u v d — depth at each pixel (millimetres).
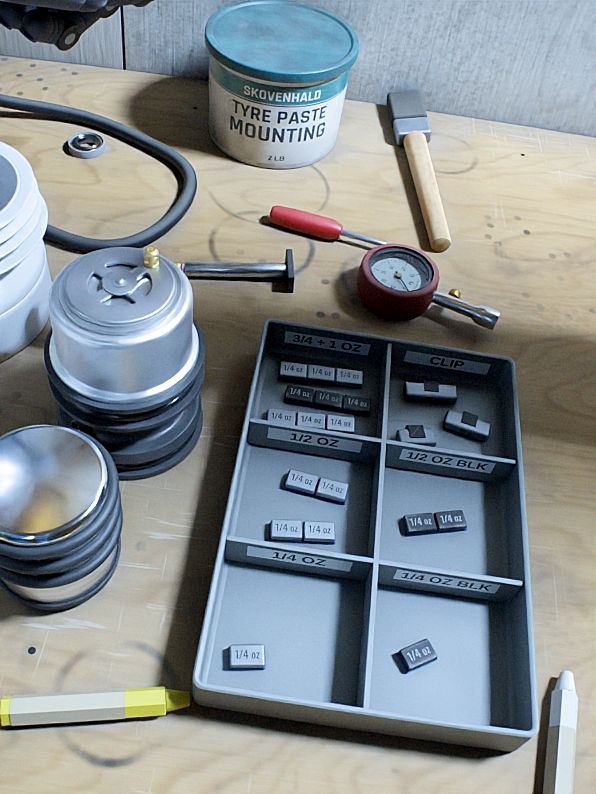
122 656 412
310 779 383
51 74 753
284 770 384
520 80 745
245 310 579
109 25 739
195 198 654
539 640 440
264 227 639
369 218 660
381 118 758
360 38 729
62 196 640
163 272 423
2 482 376
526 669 404
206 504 475
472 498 492
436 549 467
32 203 490
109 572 429
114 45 755
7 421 498
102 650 413
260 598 437
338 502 479
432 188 665
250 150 677
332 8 709
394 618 438
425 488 494
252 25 659
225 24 656
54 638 414
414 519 472
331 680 412
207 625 397
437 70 746
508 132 767
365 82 763
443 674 420
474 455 484
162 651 416
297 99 636
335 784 382
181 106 738
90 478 383
